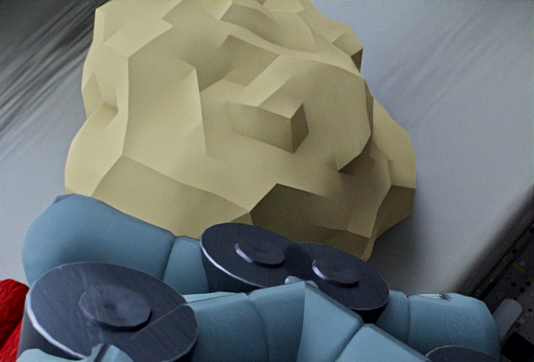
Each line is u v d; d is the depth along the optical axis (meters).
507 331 1.061
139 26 0.162
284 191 0.156
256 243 0.093
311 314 0.085
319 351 0.083
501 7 0.249
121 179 0.157
